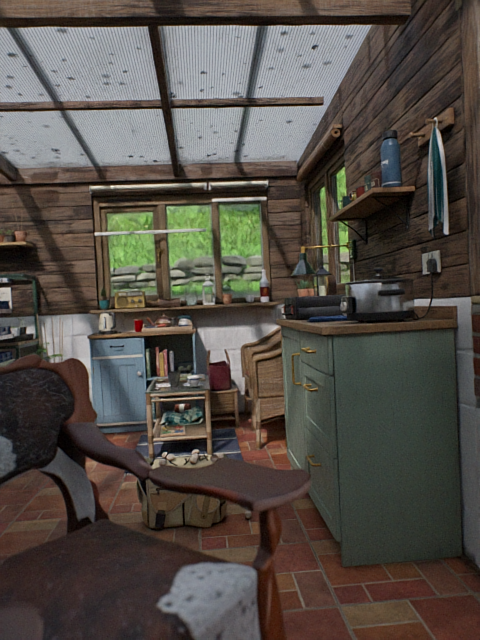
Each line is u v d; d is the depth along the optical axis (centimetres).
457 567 183.0
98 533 137.1
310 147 407.7
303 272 302.8
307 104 334.9
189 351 451.9
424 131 202.2
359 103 284.6
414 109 215.0
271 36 264.8
